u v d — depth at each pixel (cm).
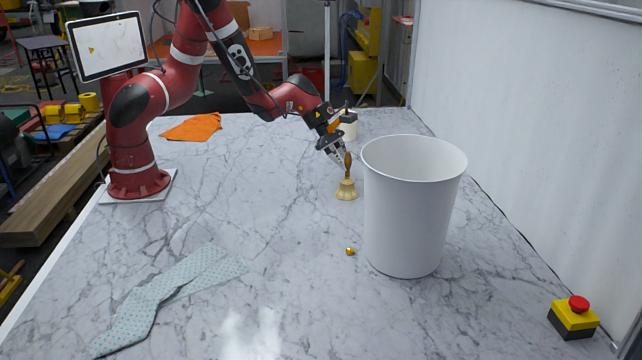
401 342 84.7
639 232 76.9
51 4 815.9
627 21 76.6
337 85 527.2
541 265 105.4
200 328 87.7
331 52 640.6
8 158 300.6
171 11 468.6
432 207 89.5
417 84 199.6
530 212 112.9
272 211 127.6
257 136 179.1
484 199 133.8
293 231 118.5
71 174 285.5
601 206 86.1
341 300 95.0
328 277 101.8
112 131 121.0
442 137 172.0
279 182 143.6
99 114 409.9
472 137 144.0
